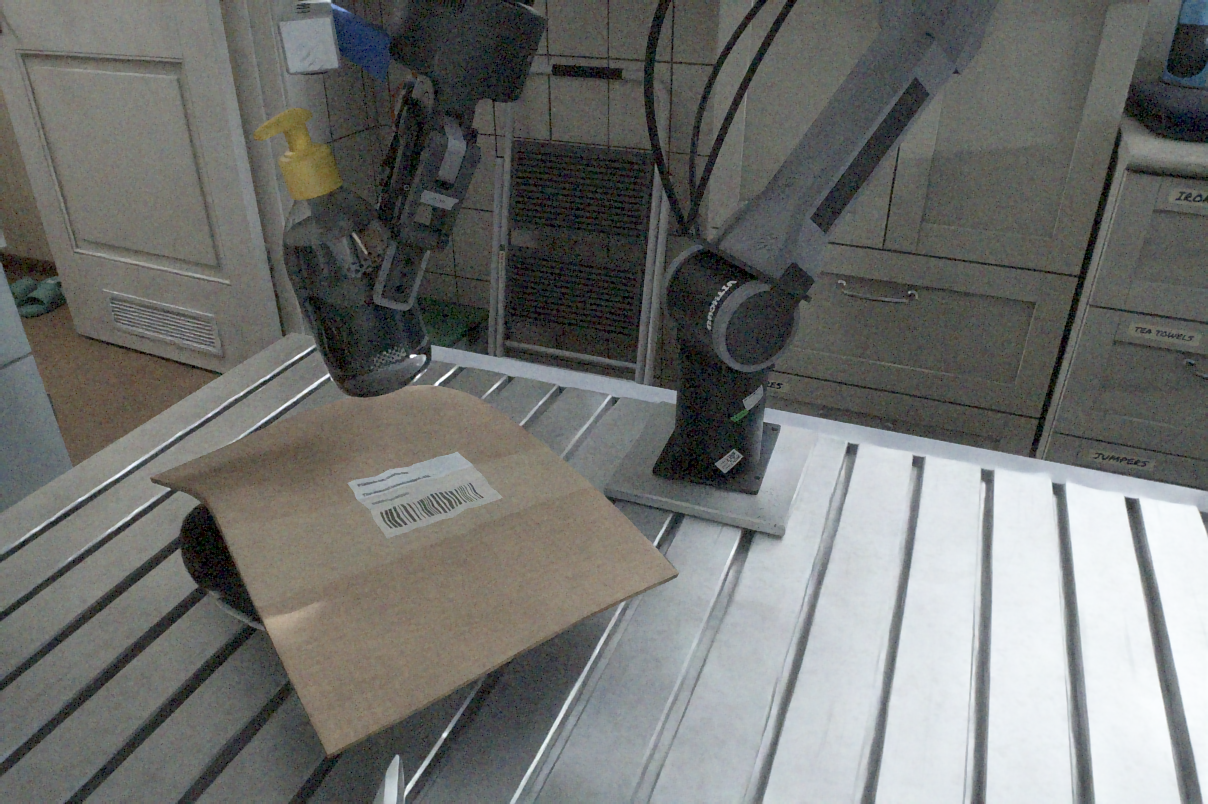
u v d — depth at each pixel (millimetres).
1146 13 1239
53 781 419
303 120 443
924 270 1541
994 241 1472
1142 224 1295
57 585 544
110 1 2028
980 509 634
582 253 2307
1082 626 512
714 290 566
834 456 674
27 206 3084
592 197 2125
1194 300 1315
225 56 1988
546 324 2267
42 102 2308
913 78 542
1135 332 1370
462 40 415
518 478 533
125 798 412
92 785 425
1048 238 1443
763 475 628
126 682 476
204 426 714
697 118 685
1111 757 431
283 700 481
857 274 1591
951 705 462
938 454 681
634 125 2089
